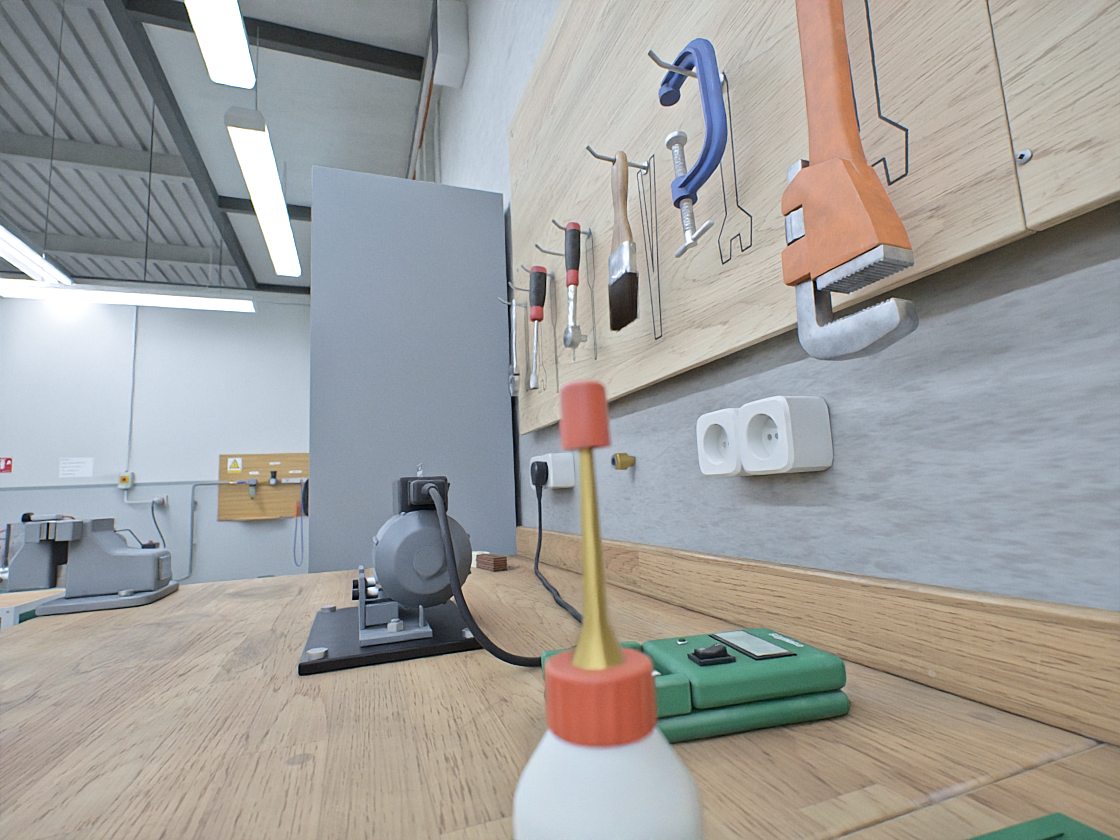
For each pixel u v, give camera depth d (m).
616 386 0.763
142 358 4.613
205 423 4.707
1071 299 0.306
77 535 0.775
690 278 0.595
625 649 0.135
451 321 1.303
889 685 0.341
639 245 0.701
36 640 0.587
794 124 0.454
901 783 0.232
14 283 3.719
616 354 0.763
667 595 0.613
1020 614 0.288
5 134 7.841
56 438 4.336
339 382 1.196
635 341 0.711
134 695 0.394
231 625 0.613
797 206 0.378
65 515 4.287
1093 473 0.297
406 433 1.230
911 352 0.394
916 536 0.391
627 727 0.115
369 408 1.210
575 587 0.744
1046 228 0.297
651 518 0.740
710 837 0.203
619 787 0.110
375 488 1.191
